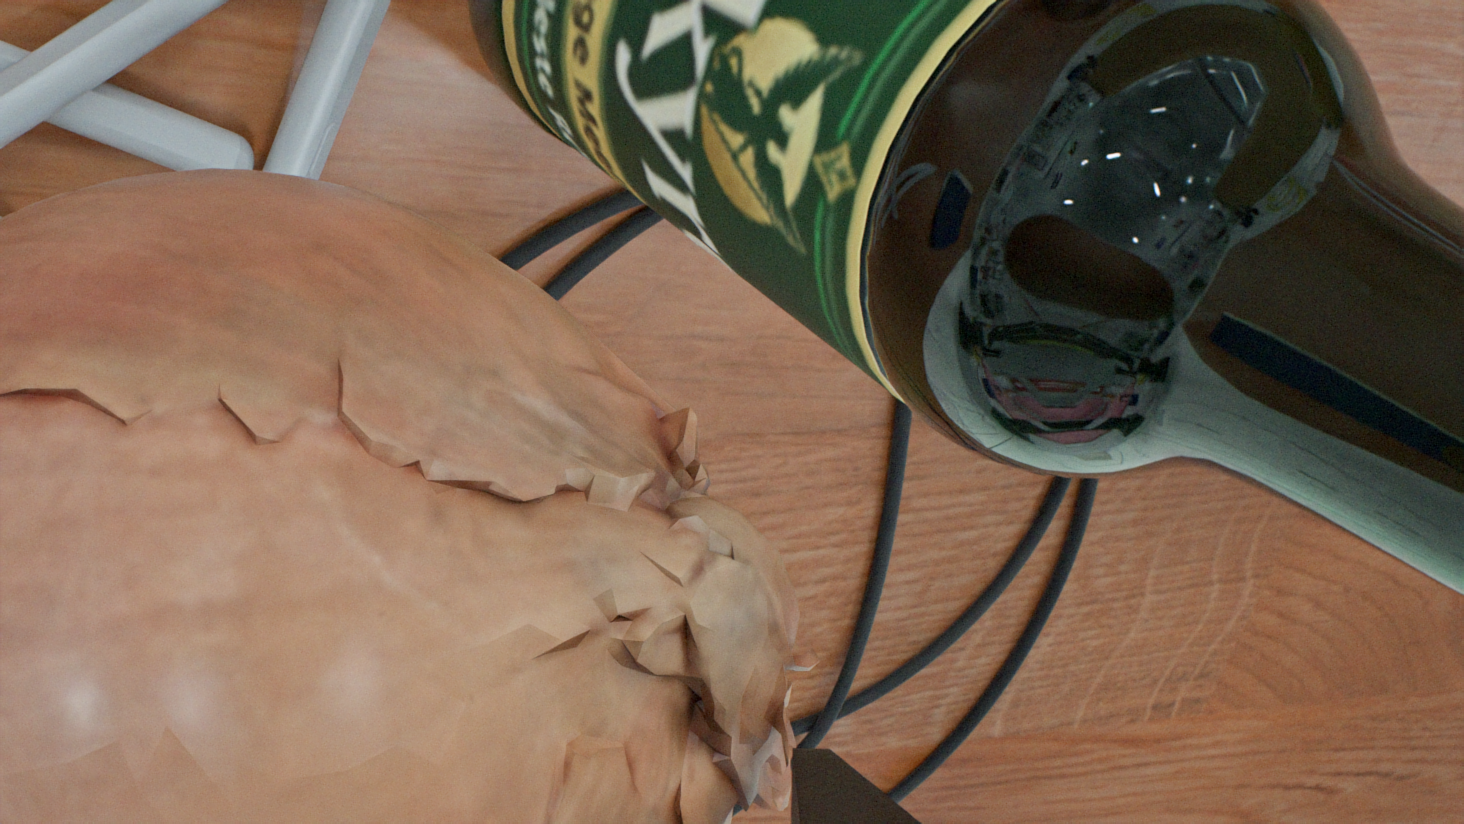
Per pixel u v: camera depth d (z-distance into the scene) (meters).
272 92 0.302
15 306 0.112
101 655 0.102
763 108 0.235
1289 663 0.509
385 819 0.106
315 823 0.104
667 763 0.121
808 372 0.382
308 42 0.300
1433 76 0.411
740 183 0.243
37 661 0.102
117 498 0.104
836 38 0.226
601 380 0.125
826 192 0.226
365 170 0.316
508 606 0.111
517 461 0.113
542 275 0.342
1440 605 0.525
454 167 0.323
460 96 0.316
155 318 0.110
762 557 0.120
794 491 0.398
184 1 0.273
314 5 0.297
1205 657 0.492
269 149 0.307
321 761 0.104
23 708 0.102
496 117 0.321
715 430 0.379
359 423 0.109
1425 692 0.546
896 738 0.456
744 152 0.240
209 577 0.103
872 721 0.449
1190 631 0.483
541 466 0.114
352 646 0.105
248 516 0.105
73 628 0.102
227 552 0.104
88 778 0.102
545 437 0.116
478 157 0.324
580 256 0.342
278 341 0.110
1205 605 0.479
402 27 0.306
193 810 0.102
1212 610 0.482
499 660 0.110
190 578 0.103
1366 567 0.500
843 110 0.223
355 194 0.128
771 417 0.384
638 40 0.258
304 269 0.115
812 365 0.381
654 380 0.366
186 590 0.103
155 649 0.102
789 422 0.387
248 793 0.103
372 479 0.109
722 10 0.244
